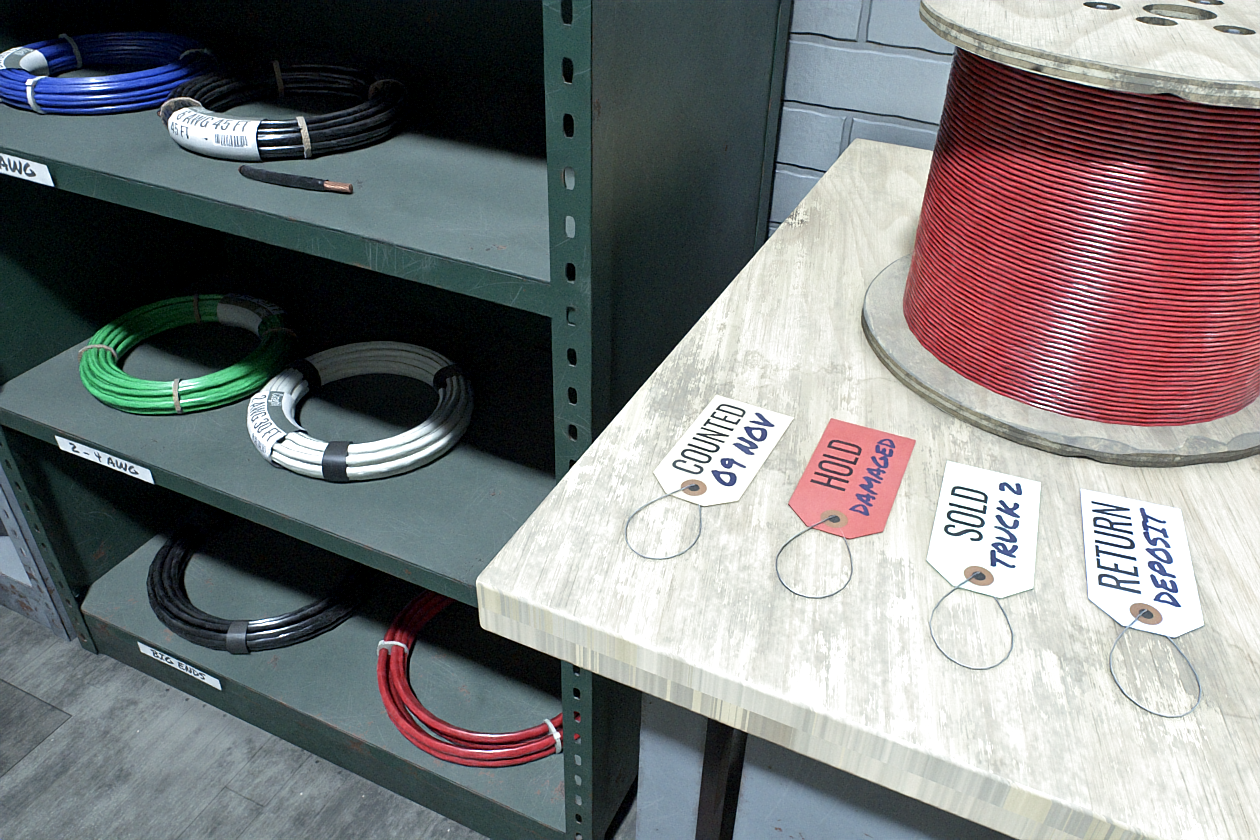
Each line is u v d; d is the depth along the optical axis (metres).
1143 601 0.496
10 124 1.034
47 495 1.421
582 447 0.845
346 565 1.583
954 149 0.613
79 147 0.984
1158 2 0.600
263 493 1.138
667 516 0.543
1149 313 0.563
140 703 1.474
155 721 1.448
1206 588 0.506
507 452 1.213
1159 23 0.568
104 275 1.410
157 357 1.374
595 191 0.713
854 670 0.456
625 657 0.479
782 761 0.516
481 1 1.170
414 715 1.314
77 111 1.053
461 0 1.181
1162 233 0.534
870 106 1.061
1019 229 0.576
